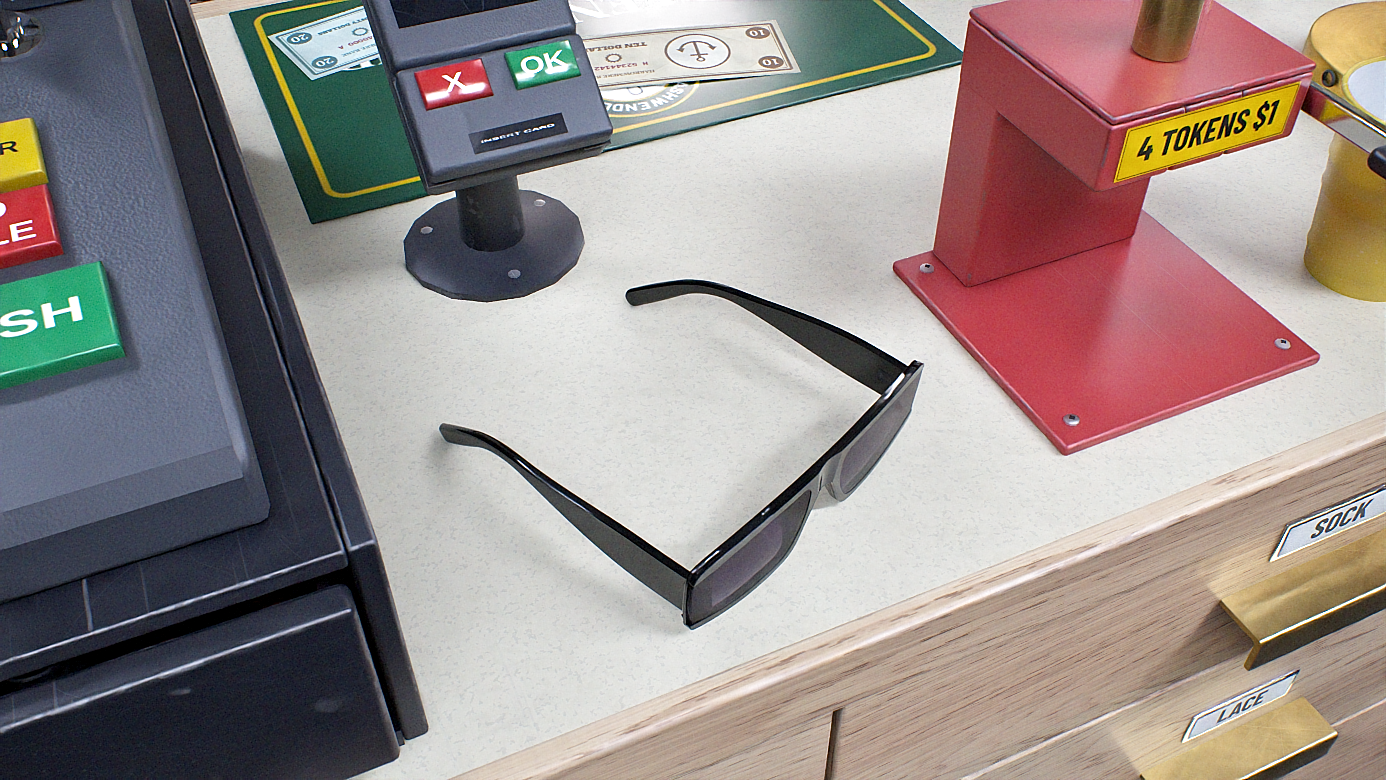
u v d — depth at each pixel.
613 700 0.440
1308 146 0.698
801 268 0.618
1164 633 0.635
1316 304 0.598
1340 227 0.585
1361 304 0.598
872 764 0.586
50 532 0.330
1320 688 0.797
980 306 0.588
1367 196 0.564
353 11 0.806
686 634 0.460
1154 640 0.635
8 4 0.435
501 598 0.472
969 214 0.574
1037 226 0.588
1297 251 0.628
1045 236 0.596
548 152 0.521
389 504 0.506
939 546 0.491
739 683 0.445
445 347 0.576
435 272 0.606
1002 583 0.477
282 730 0.371
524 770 0.420
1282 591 0.641
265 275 0.445
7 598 0.338
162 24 0.581
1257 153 0.693
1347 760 0.932
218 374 0.357
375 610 0.375
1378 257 0.580
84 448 0.338
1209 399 0.545
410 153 0.688
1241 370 0.555
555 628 0.462
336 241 0.634
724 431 0.536
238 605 0.448
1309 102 0.508
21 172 0.386
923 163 0.686
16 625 0.336
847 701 0.478
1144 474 0.518
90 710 0.333
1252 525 0.533
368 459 0.525
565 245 0.622
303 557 0.353
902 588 0.476
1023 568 0.482
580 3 0.816
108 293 0.363
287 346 0.418
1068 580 0.493
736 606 0.470
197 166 0.496
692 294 0.604
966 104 0.551
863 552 0.488
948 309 0.586
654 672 0.449
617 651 0.455
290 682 0.359
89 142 0.403
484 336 0.581
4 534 0.326
